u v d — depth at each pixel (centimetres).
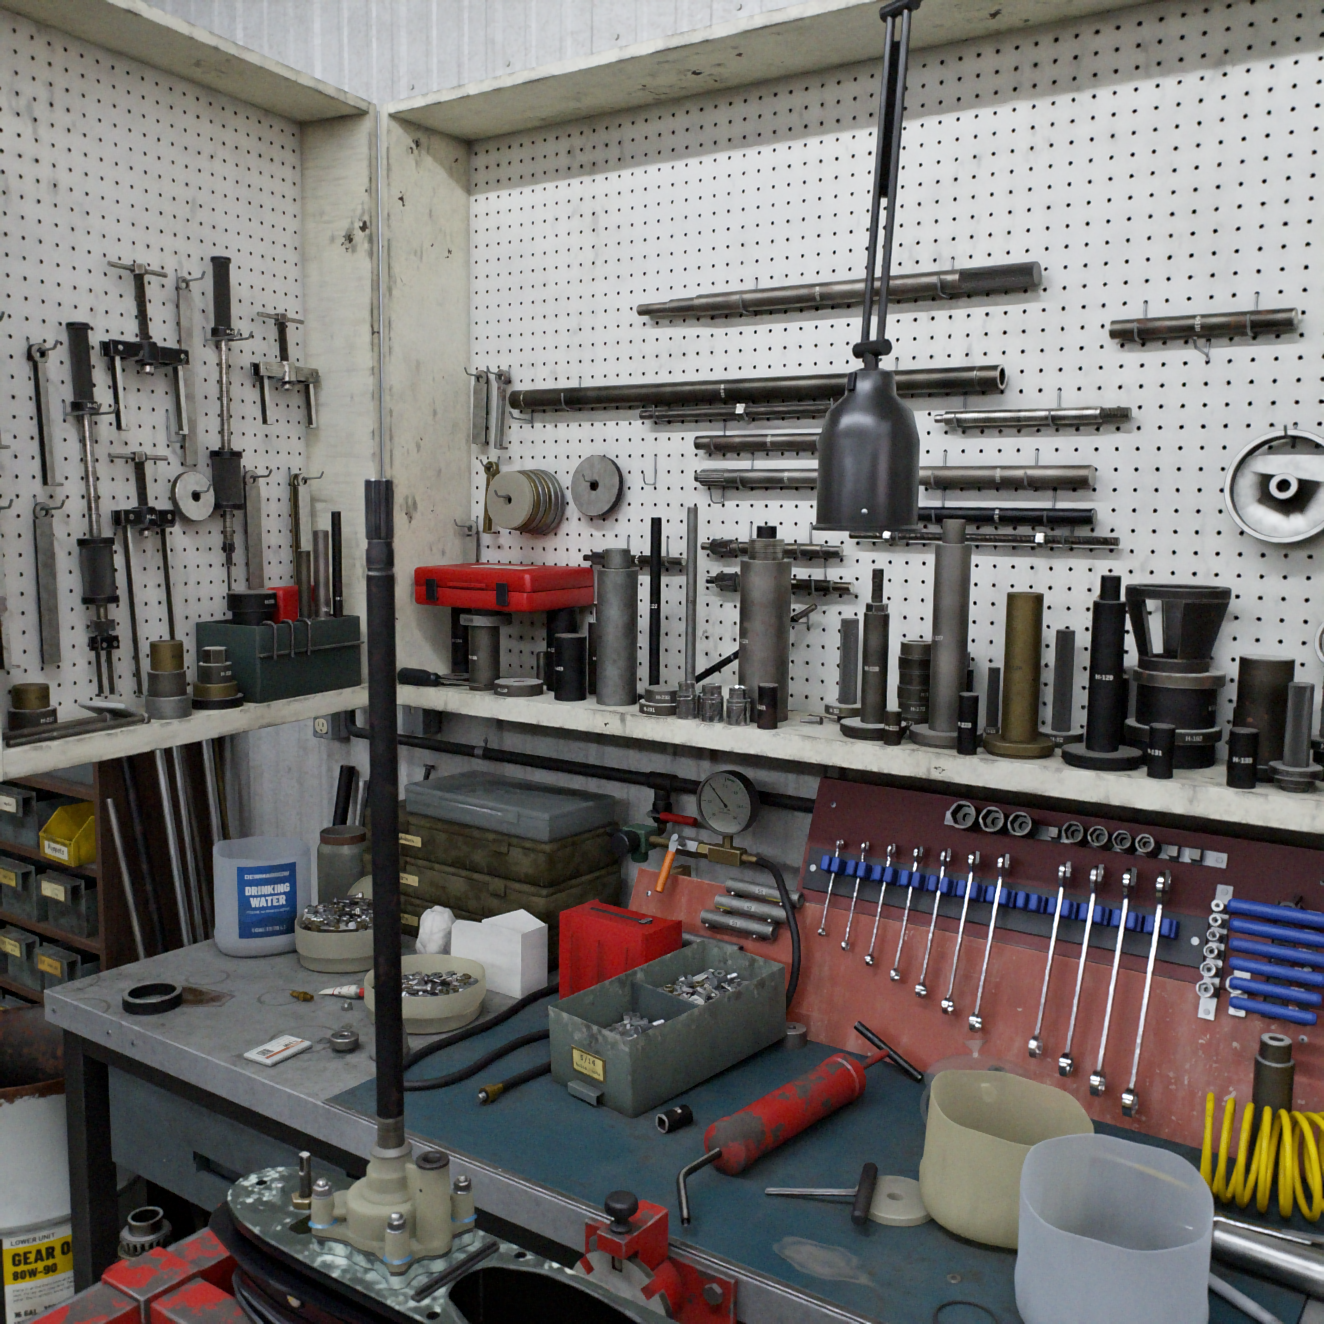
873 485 133.2
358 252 208.9
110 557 176.4
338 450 214.7
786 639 182.3
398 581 215.8
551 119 207.5
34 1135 212.6
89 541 174.4
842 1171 143.0
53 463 170.4
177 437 193.0
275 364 204.2
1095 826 161.6
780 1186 139.6
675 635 205.5
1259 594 155.8
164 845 270.6
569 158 209.2
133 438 185.8
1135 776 148.6
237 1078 167.6
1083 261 164.2
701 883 194.8
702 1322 125.8
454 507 225.0
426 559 220.6
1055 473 165.3
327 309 212.8
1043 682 171.9
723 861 195.2
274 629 193.4
